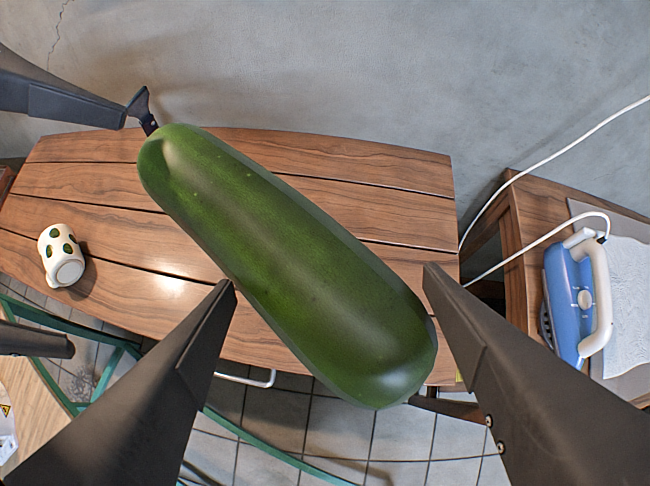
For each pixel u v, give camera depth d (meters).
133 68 0.437
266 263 0.094
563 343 0.371
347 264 0.092
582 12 0.222
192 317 0.078
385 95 0.475
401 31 0.357
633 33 0.196
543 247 0.487
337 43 0.393
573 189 0.556
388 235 0.495
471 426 0.987
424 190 0.536
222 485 0.857
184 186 0.102
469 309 0.071
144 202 0.507
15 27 0.250
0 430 0.213
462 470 0.902
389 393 0.080
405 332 0.082
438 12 0.314
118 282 0.440
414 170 0.555
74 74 0.423
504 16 0.287
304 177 0.538
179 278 0.466
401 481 0.894
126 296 0.431
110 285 0.436
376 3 0.321
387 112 0.510
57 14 0.273
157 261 0.460
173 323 0.420
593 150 0.446
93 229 0.479
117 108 0.091
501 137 0.501
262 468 0.906
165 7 0.326
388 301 0.087
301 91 0.491
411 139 0.561
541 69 0.342
